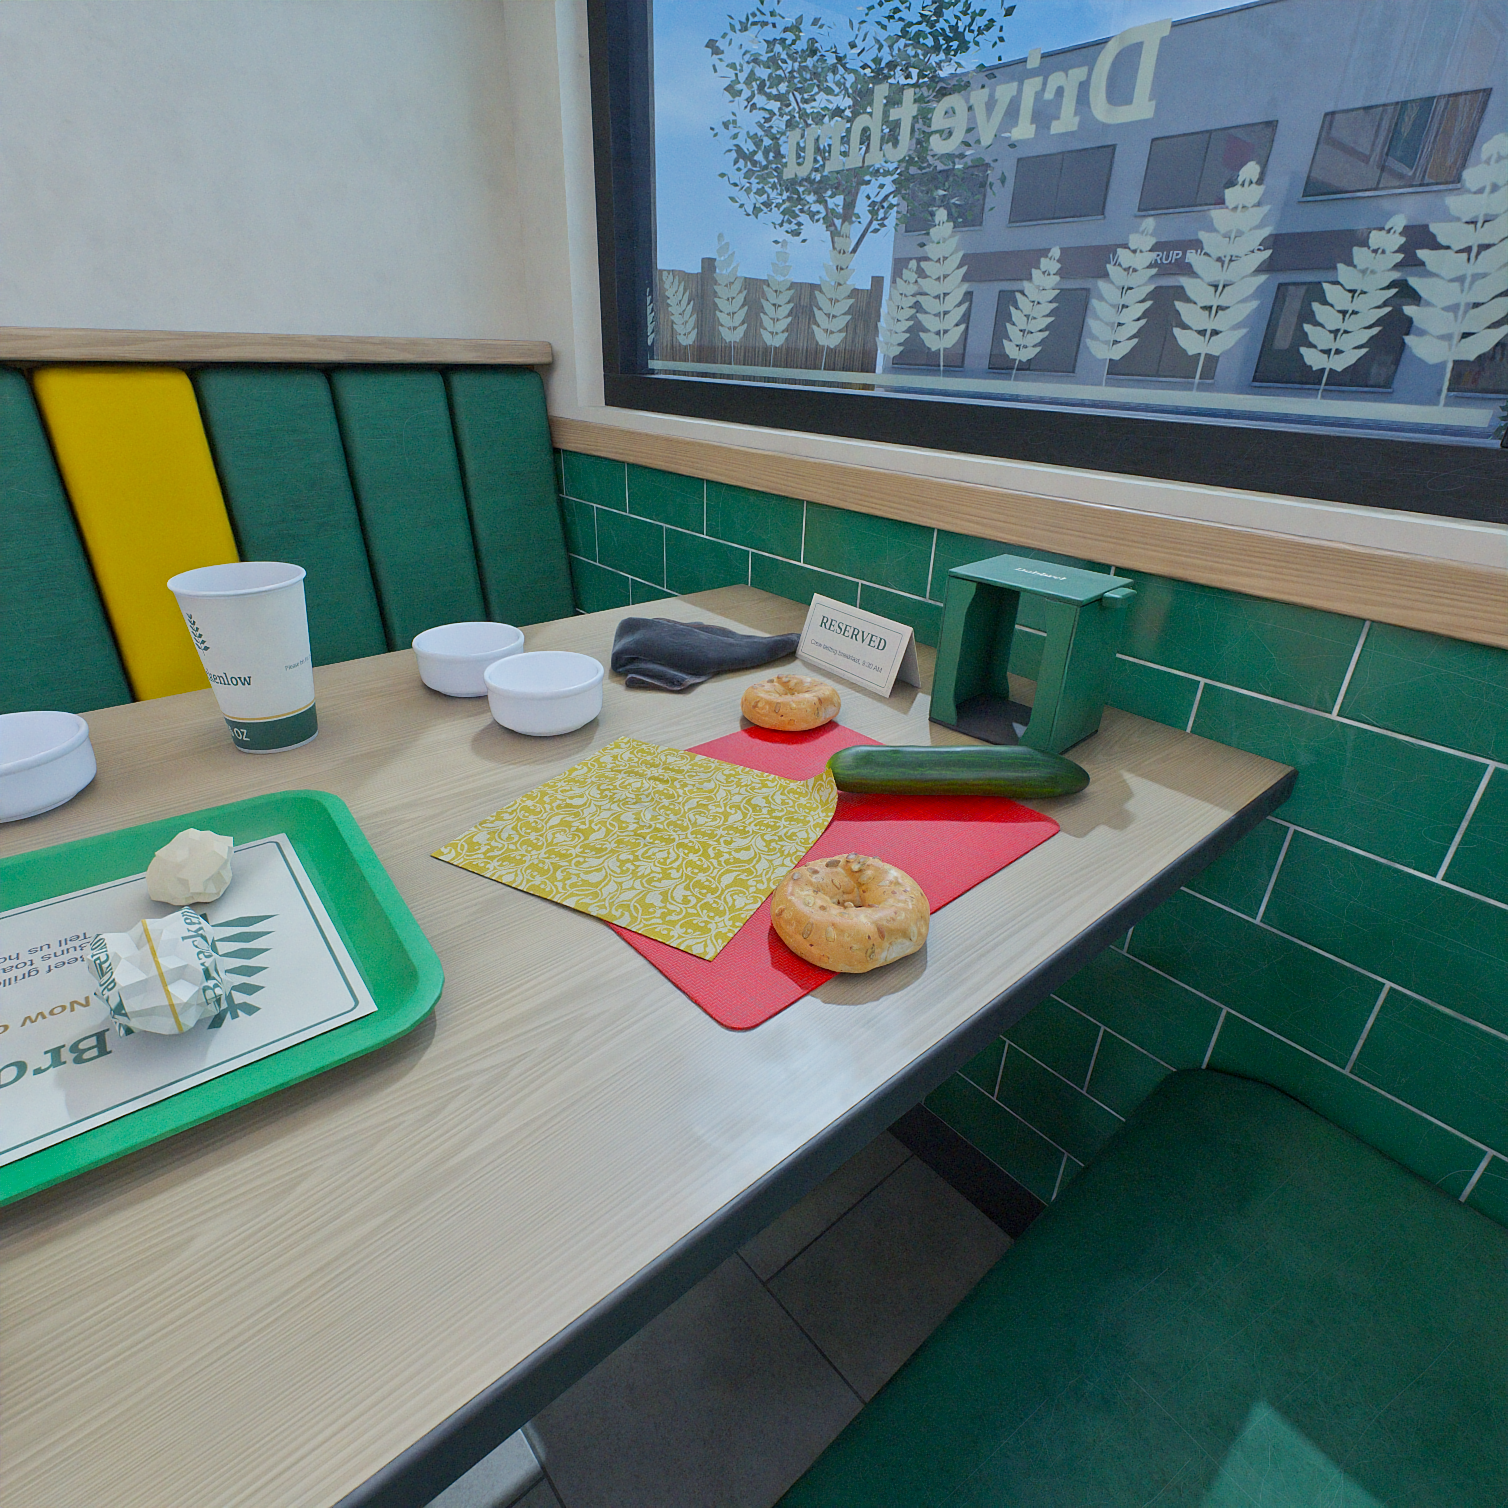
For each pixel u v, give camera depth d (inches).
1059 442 32.17
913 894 18.21
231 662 24.06
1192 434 28.55
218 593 22.91
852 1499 18.94
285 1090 14.36
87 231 40.41
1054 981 18.46
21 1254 11.72
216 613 23.26
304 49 43.28
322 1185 12.79
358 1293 11.37
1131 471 30.42
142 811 22.47
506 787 24.21
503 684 28.68
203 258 43.58
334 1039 15.30
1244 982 30.00
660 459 47.39
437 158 48.86
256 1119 13.82
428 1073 14.78
